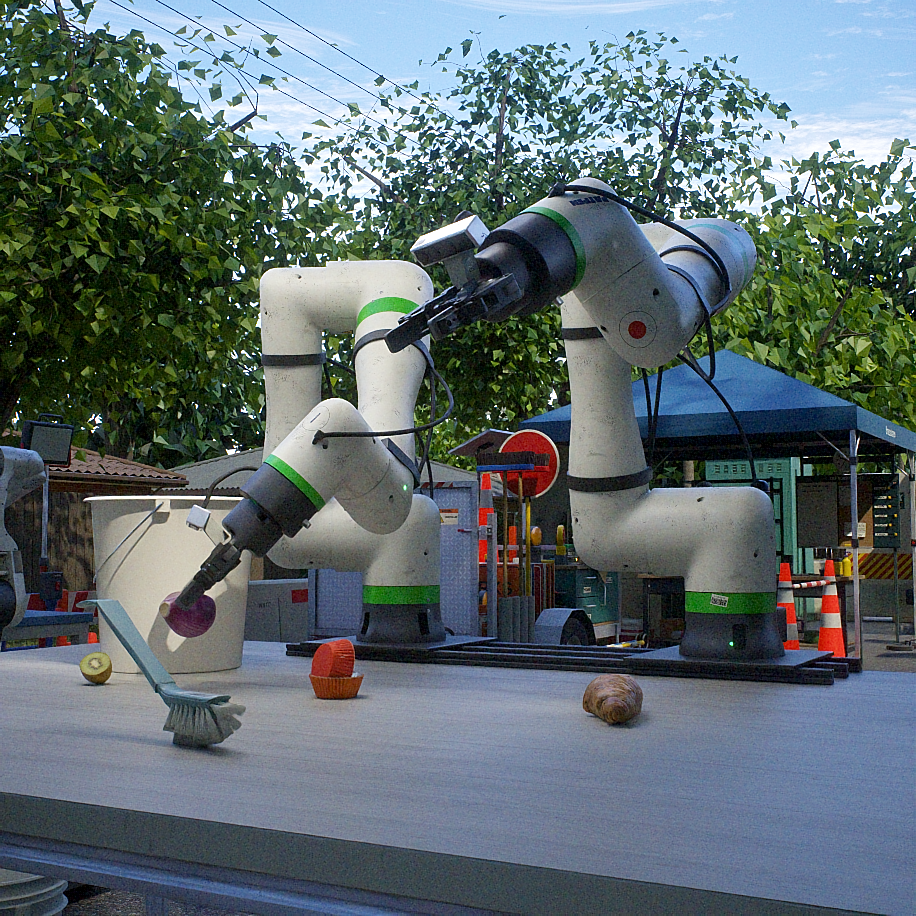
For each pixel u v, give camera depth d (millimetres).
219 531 1681
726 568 1811
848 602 16333
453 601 7594
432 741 1216
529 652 2018
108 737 1243
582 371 1872
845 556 10261
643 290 1382
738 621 1803
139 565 1838
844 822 864
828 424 10053
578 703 1502
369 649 2055
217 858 866
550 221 1334
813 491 12960
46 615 4371
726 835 826
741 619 1803
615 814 890
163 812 897
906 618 15924
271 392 2106
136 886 913
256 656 2123
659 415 10758
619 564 1905
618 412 1874
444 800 939
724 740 1221
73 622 4448
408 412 1902
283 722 1345
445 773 1048
